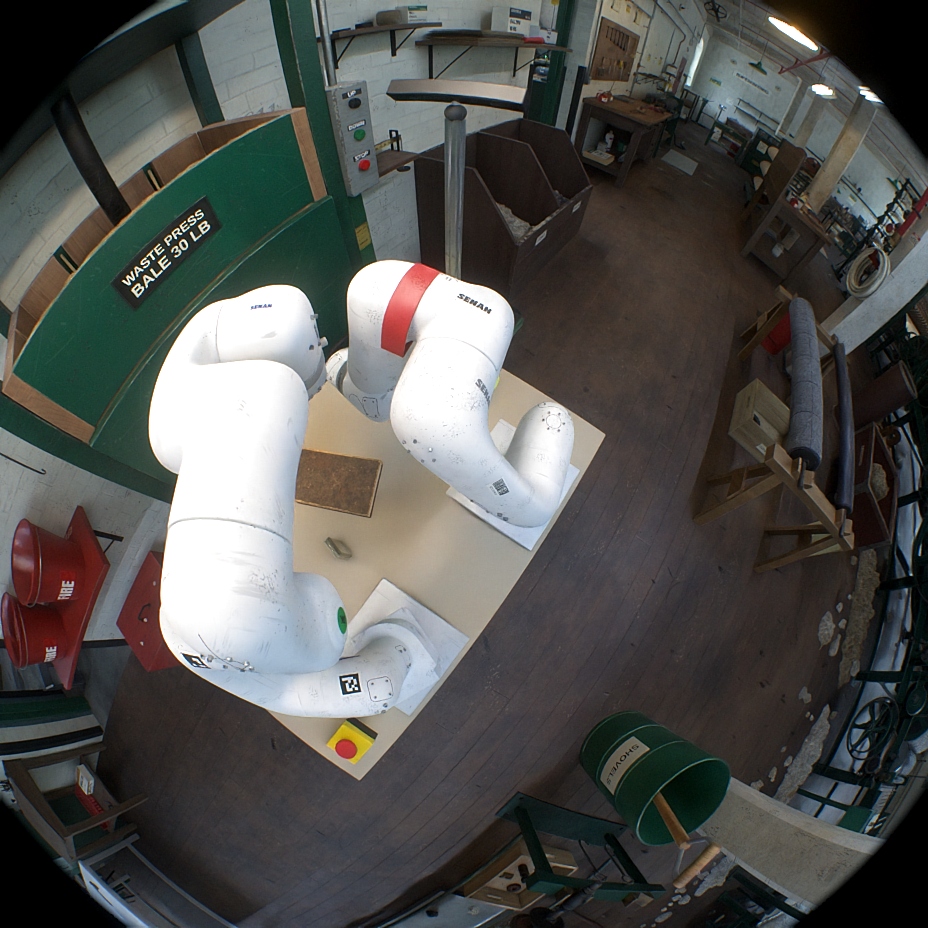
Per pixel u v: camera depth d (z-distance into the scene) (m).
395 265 0.280
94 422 0.376
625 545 1.502
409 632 0.546
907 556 1.422
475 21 0.596
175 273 0.386
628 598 1.431
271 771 1.123
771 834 0.305
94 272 0.244
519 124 1.510
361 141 0.478
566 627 1.395
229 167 0.328
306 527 0.676
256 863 0.857
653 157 2.938
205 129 0.381
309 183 0.488
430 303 0.278
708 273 2.141
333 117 0.390
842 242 2.945
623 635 1.381
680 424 1.695
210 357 0.227
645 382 1.762
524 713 1.279
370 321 0.294
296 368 0.275
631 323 1.888
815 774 0.915
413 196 1.434
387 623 0.549
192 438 0.168
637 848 0.970
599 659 1.350
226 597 0.131
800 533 1.240
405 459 0.723
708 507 1.561
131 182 0.349
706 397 1.758
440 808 1.117
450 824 1.085
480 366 0.275
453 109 0.255
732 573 1.458
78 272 0.217
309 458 0.687
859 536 1.271
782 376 1.868
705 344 1.884
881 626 1.122
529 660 1.352
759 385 1.584
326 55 0.261
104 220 0.356
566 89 1.630
